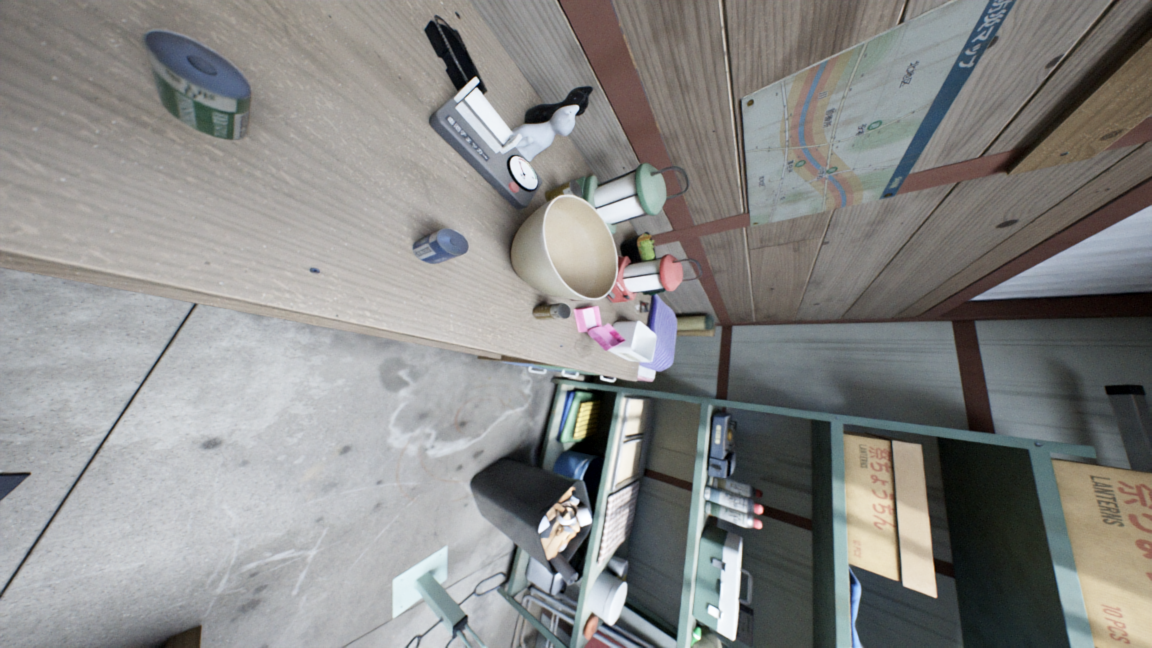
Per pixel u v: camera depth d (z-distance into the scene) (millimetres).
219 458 650
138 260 165
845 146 456
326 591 820
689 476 1454
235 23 191
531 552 1014
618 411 1325
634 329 630
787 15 316
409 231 288
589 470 1629
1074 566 588
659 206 450
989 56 329
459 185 332
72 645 517
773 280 975
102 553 537
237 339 666
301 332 757
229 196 191
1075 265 789
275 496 727
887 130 423
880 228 644
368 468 897
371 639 920
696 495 1023
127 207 161
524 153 409
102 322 530
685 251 854
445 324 323
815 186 544
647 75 395
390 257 274
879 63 345
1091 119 364
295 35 215
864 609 991
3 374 462
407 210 285
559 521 1011
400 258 281
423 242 274
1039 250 645
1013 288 950
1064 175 460
